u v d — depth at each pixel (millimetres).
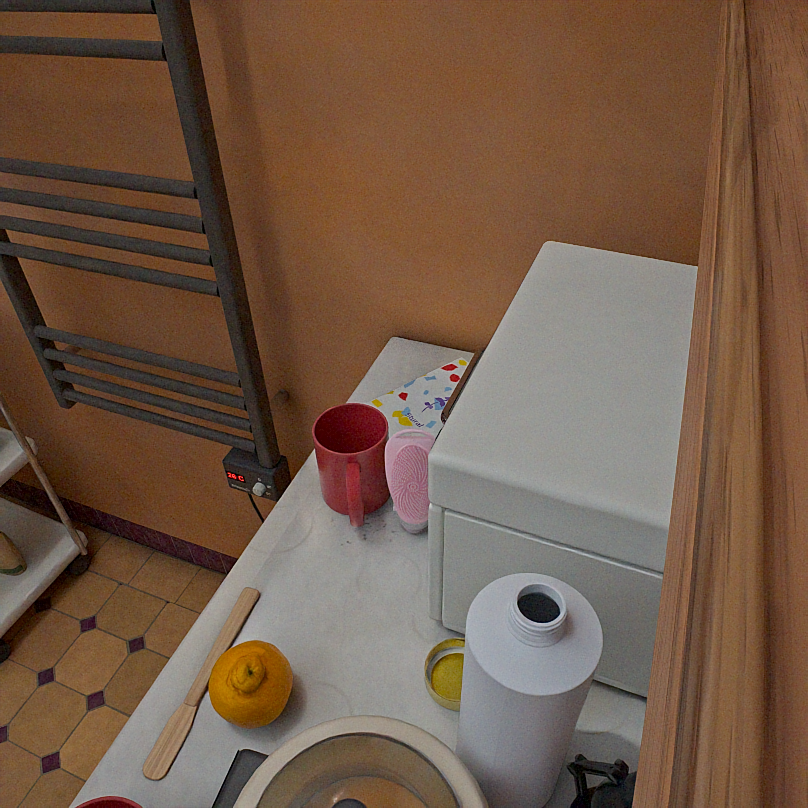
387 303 975
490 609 398
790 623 96
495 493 477
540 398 525
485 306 915
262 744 555
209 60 833
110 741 1407
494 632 385
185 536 1678
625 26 645
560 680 367
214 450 1383
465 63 724
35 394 1518
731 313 136
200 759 546
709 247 195
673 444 483
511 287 881
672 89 665
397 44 738
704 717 74
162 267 1101
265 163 900
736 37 321
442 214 851
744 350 126
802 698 87
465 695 429
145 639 1593
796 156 232
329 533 724
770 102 279
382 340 1023
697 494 117
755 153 234
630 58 661
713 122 312
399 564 691
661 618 119
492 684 377
